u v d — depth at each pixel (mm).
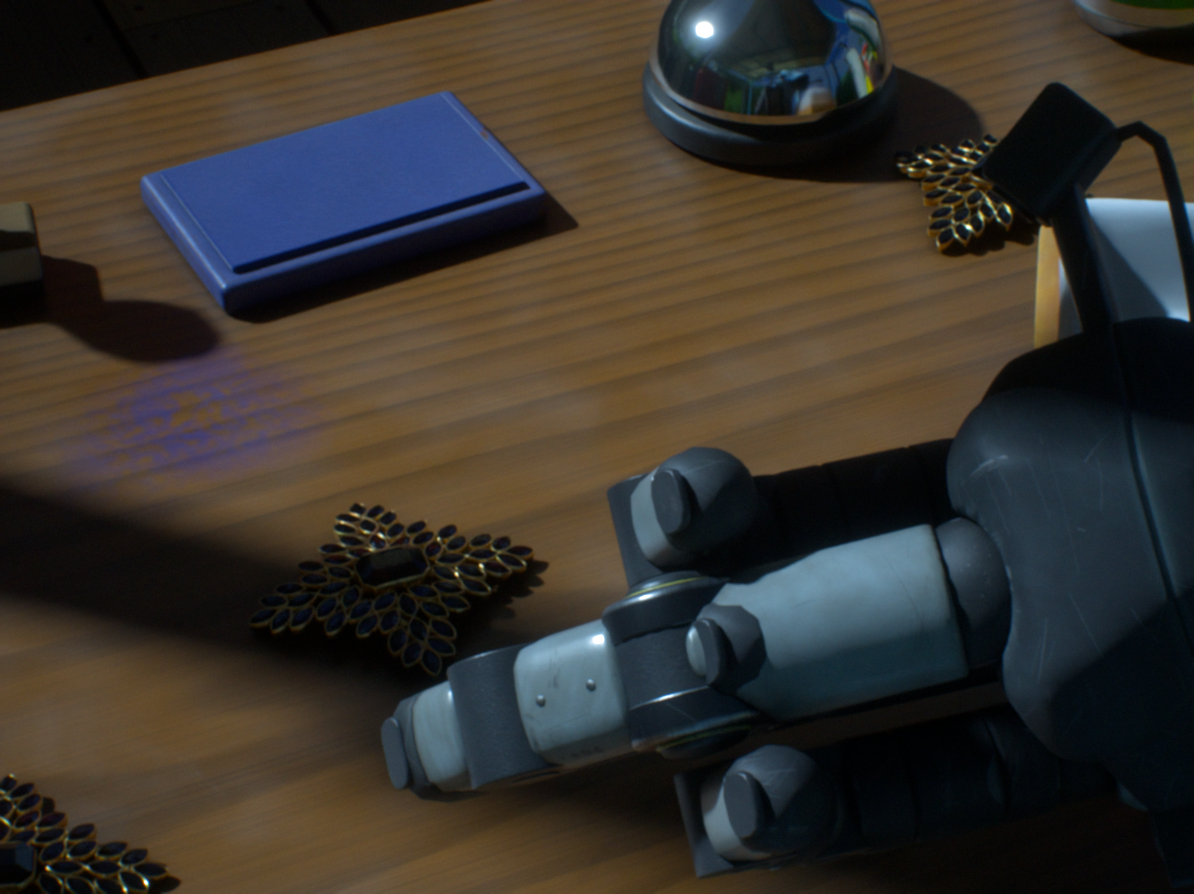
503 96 917
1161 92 913
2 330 814
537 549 730
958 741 587
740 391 785
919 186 869
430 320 815
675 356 799
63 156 890
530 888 634
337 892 634
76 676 693
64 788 662
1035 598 516
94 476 758
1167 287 769
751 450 763
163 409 782
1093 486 515
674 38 878
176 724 679
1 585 722
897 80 899
